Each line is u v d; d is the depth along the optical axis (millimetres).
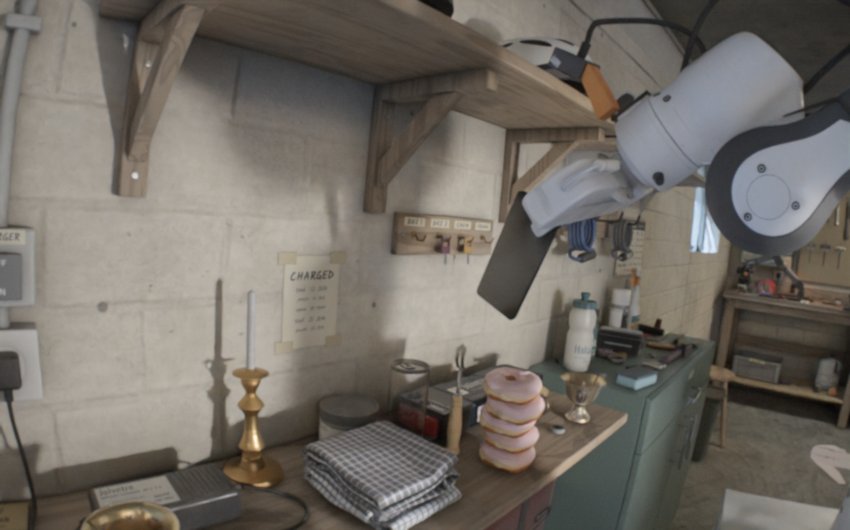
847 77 2017
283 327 726
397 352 923
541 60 818
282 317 723
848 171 276
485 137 1048
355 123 783
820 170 285
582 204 454
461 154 994
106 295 521
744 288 3652
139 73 498
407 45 585
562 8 1249
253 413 612
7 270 391
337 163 767
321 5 467
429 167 928
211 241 624
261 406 618
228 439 668
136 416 559
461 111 954
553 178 444
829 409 3239
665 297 2331
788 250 322
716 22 1856
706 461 2487
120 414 542
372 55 634
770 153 302
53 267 468
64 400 485
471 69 666
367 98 794
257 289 686
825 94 2363
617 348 1497
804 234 305
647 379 1168
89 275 503
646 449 1131
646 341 1704
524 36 1121
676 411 1341
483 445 752
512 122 1013
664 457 1332
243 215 656
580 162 436
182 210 587
